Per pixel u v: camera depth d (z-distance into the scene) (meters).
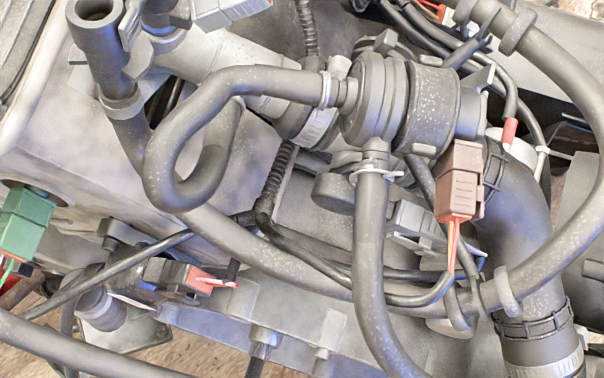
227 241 0.379
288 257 0.387
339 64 0.386
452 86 0.350
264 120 0.448
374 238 0.340
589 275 0.464
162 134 0.322
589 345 0.629
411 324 0.495
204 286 0.406
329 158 0.479
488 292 0.393
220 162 0.354
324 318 0.478
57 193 0.406
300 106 0.386
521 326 0.434
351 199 0.391
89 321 0.532
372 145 0.349
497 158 0.415
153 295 0.428
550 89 0.638
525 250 0.426
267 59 0.388
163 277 0.409
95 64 0.312
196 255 0.452
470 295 0.396
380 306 0.340
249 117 0.437
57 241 0.547
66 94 0.373
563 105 0.657
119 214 0.414
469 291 0.398
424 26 0.494
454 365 0.501
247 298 0.465
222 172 0.354
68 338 0.365
